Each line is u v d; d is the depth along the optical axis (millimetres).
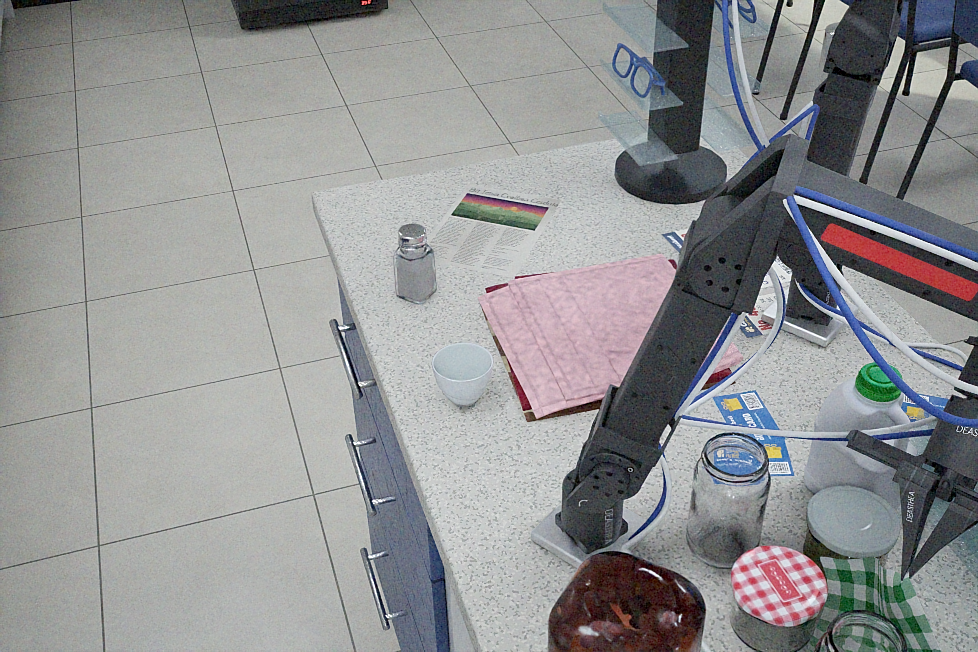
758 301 1451
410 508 1482
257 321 2962
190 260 3198
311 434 2612
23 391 2756
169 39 4445
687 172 1686
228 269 3158
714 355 1012
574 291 1440
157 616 2206
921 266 833
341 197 1680
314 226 3327
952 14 3292
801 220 783
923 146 3198
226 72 4191
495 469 1220
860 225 794
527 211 1637
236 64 4245
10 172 3623
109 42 4434
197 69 4217
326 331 2922
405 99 3981
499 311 1425
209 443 2595
